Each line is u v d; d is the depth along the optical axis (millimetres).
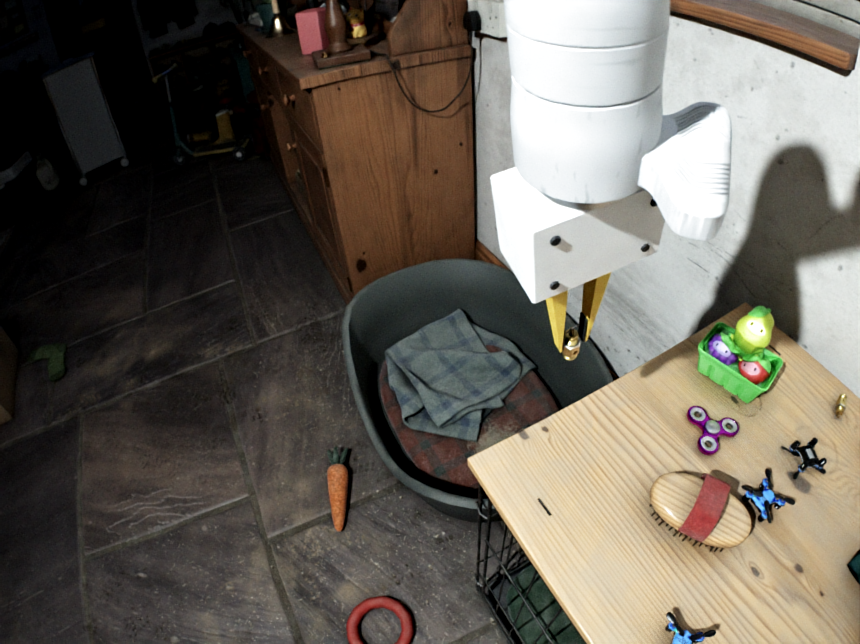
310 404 1416
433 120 1300
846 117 470
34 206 2797
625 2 141
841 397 548
